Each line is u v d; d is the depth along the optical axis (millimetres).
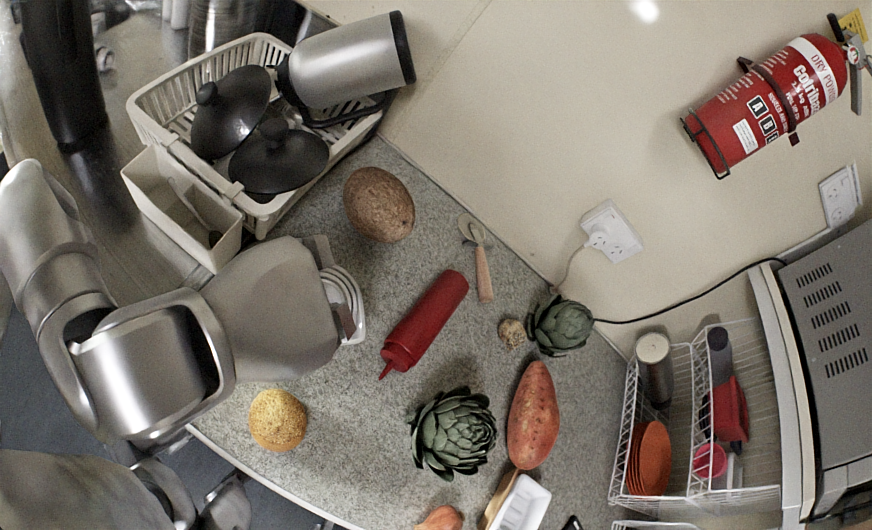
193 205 323
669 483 707
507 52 403
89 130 240
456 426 340
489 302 589
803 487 165
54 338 63
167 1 335
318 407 359
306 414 347
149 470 269
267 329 145
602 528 523
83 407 67
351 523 320
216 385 133
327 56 348
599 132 438
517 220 632
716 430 467
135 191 246
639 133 409
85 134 238
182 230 265
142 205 272
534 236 644
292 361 158
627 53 332
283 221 424
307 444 332
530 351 600
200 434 295
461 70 450
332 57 349
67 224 81
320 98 395
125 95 302
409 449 400
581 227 548
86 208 238
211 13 312
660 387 649
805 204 314
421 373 458
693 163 396
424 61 458
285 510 872
